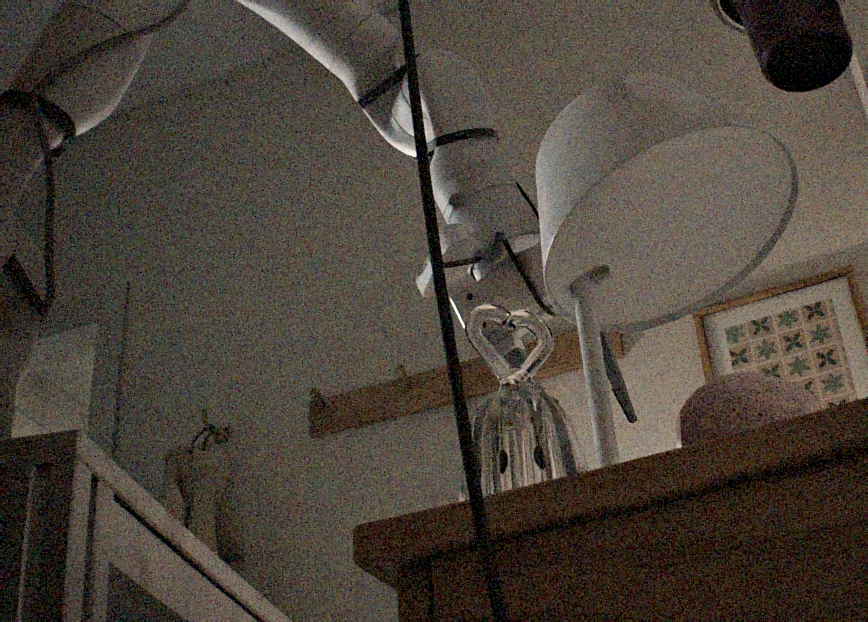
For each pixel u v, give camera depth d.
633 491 0.555
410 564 0.584
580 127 0.862
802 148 2.249
